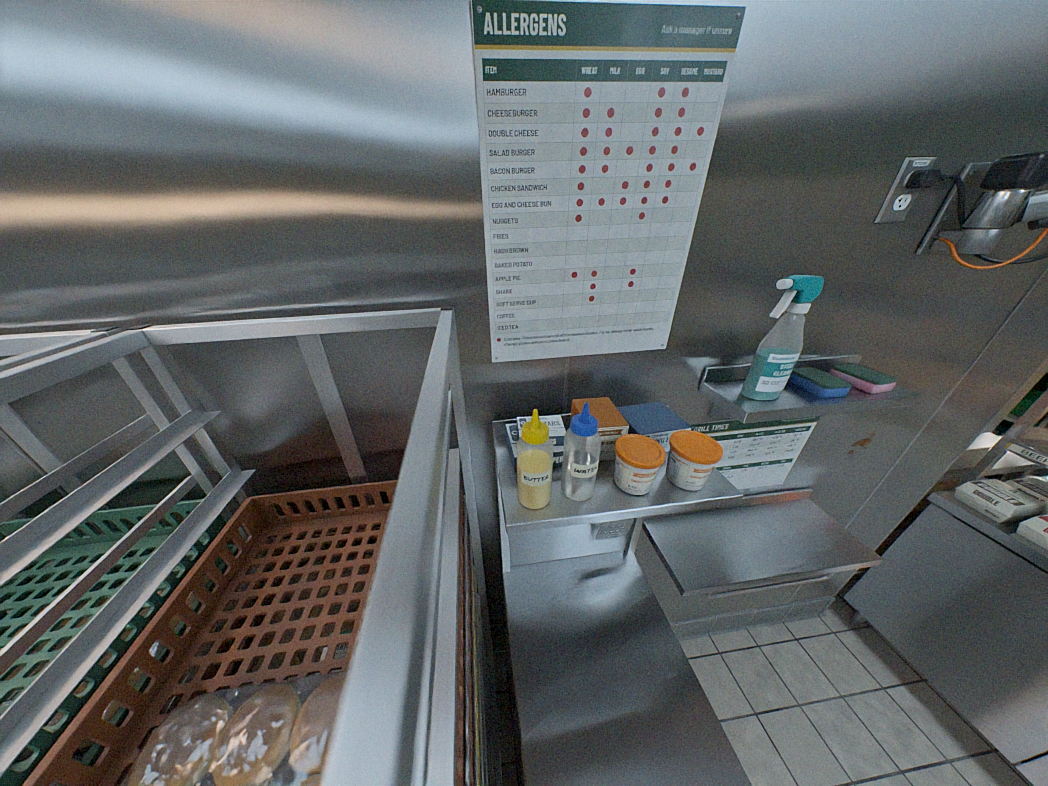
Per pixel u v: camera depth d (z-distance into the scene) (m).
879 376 0.711
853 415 0.921
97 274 0.524
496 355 0.681
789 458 0.973
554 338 0.678
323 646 0.537
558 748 0.638
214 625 0.571
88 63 0.411
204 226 0.510
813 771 1.149
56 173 0.458
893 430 0.977
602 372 0.741
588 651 0.778
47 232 0.489
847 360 0.798
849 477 1.069
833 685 1.354
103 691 0.418
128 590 0.470
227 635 0.553
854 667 1.404
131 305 0.552
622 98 0.493
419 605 0.136
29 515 0.737
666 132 0.522
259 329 0.544
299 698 0.476
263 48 0.424
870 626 1.539
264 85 0.441
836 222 0.636
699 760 0.618
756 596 1.428
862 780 1.128
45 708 0.362
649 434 0.622
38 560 0.693
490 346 0.674
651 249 0.612
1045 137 0.606
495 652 1.374
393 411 0.722
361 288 0.586
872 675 1.379
